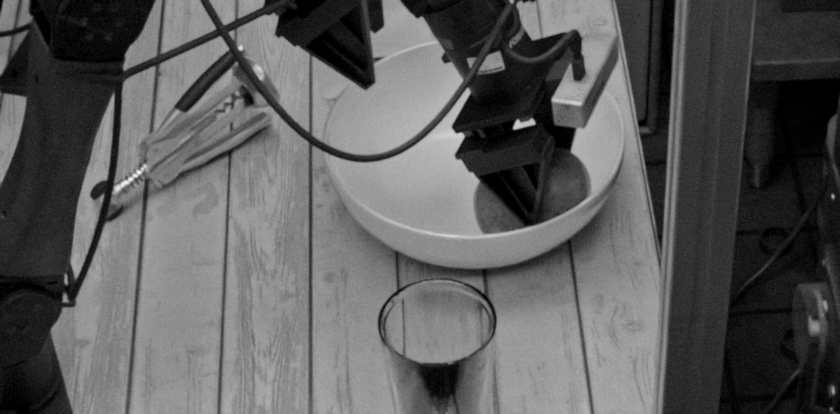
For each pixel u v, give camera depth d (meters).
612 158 1.663
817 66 2.608
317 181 1.742
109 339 1.614
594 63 1.514
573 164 1.596
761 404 2.504
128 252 1.687
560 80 1.513
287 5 1.535
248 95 1.773
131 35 1.352
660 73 2.981
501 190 1.563
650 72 2.801
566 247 1.671
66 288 1.500
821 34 2.640
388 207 1.689
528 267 1.656
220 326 1.620
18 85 1.838
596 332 1.600
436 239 1.563
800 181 2.800
